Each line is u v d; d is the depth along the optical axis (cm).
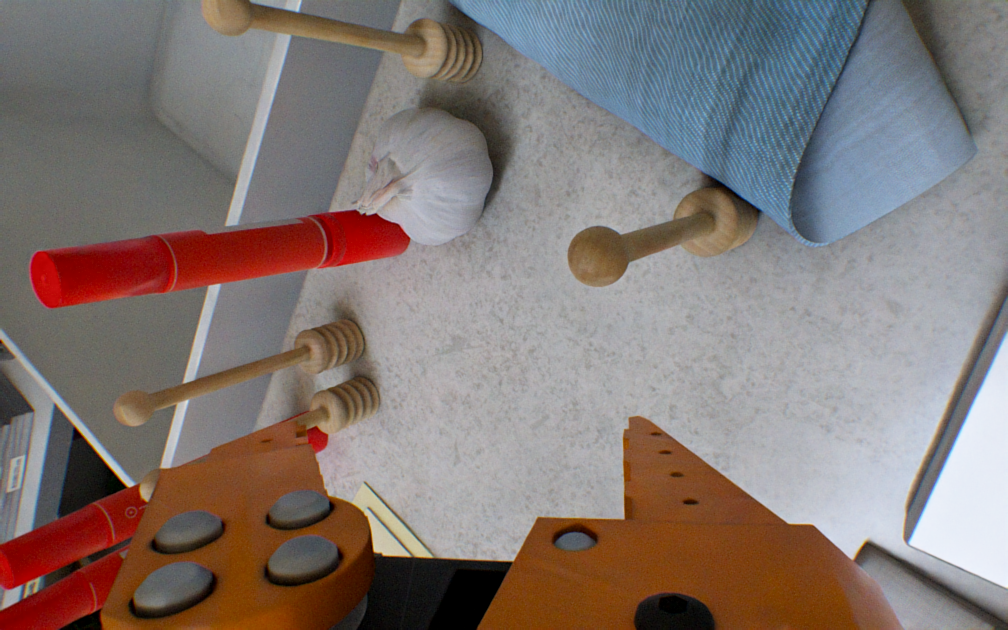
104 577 27.9
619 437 26.2
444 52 24.2
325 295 33.0
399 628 6.0
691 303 23.8
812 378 22.2
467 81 26.8
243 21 17.8
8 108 72.8
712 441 24.3
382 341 31.6
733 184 19.8
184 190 74.0
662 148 23.4
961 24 18.6
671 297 24.2
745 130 18.9
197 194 74.4
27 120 73.0
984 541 19.1
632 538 6.5
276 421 36.7
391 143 24.1
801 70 18.2
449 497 31.3
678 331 24.3
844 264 21.1
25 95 74.3
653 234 15.9
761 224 22.2
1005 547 18.9
